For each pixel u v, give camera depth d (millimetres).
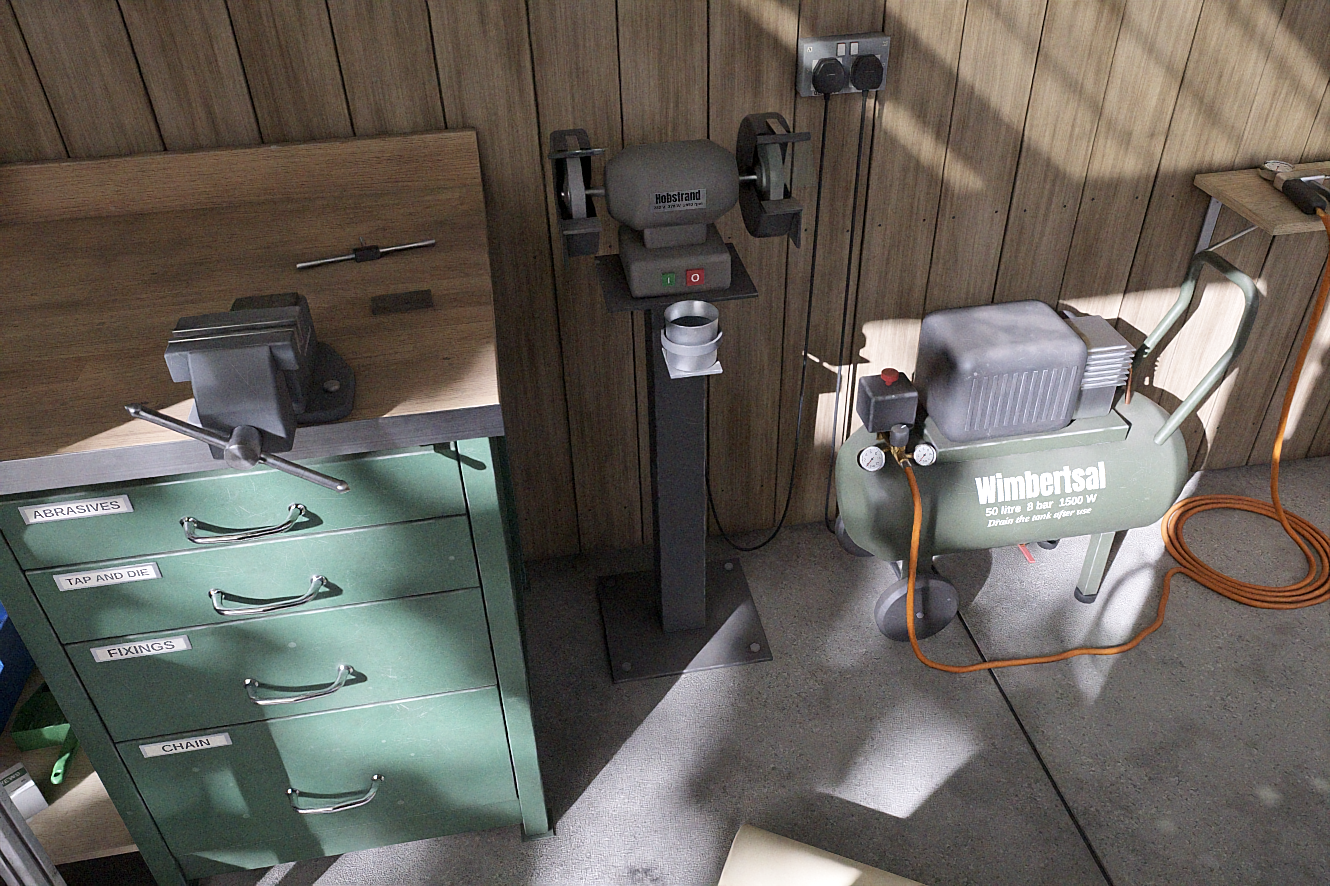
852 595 2208
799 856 1619
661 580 2033
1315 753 1865
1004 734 1911
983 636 2106
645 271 1591
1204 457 2470
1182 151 1981
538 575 2283
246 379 1061
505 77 1689
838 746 1898
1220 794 1802
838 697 1989
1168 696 1974
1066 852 1720
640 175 1537
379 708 1523
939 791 1818
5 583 1283
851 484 1978
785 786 1833
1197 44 1861
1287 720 1924
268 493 1272
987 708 1960
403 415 1202
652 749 1903
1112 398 1923
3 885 1725
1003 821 1768
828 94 1736
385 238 1592
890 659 2063
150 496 1246
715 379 2102
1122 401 2014
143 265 1536
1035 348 1789
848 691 2000
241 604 1365
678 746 1907
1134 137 1948
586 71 1706
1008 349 1786
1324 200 1838
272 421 1079
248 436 1061
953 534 1939
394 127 1705
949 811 1786
